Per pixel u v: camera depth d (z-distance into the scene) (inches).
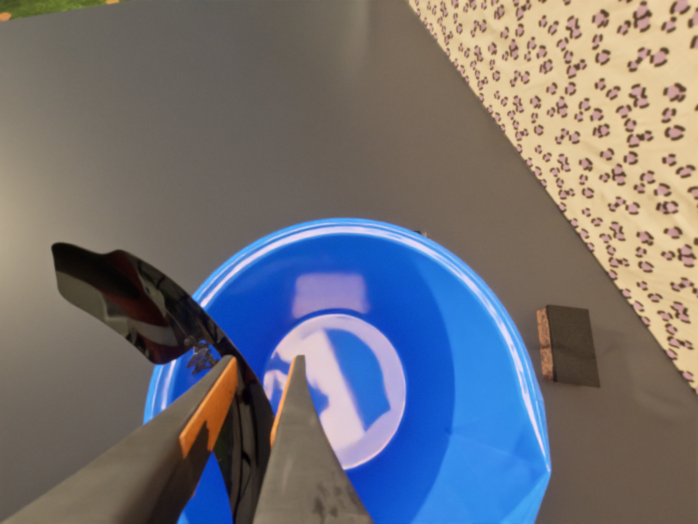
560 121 21.82
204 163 23.11
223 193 22.35
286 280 12.66
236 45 27.74
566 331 19.17
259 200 22.39
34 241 20.00
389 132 25.62
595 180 21.04
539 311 20.82
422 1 29.93
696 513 17.58
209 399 4.06
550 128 22.66
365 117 25.99
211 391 4.19
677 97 15.92
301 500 2.60
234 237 21.22
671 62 15.68
